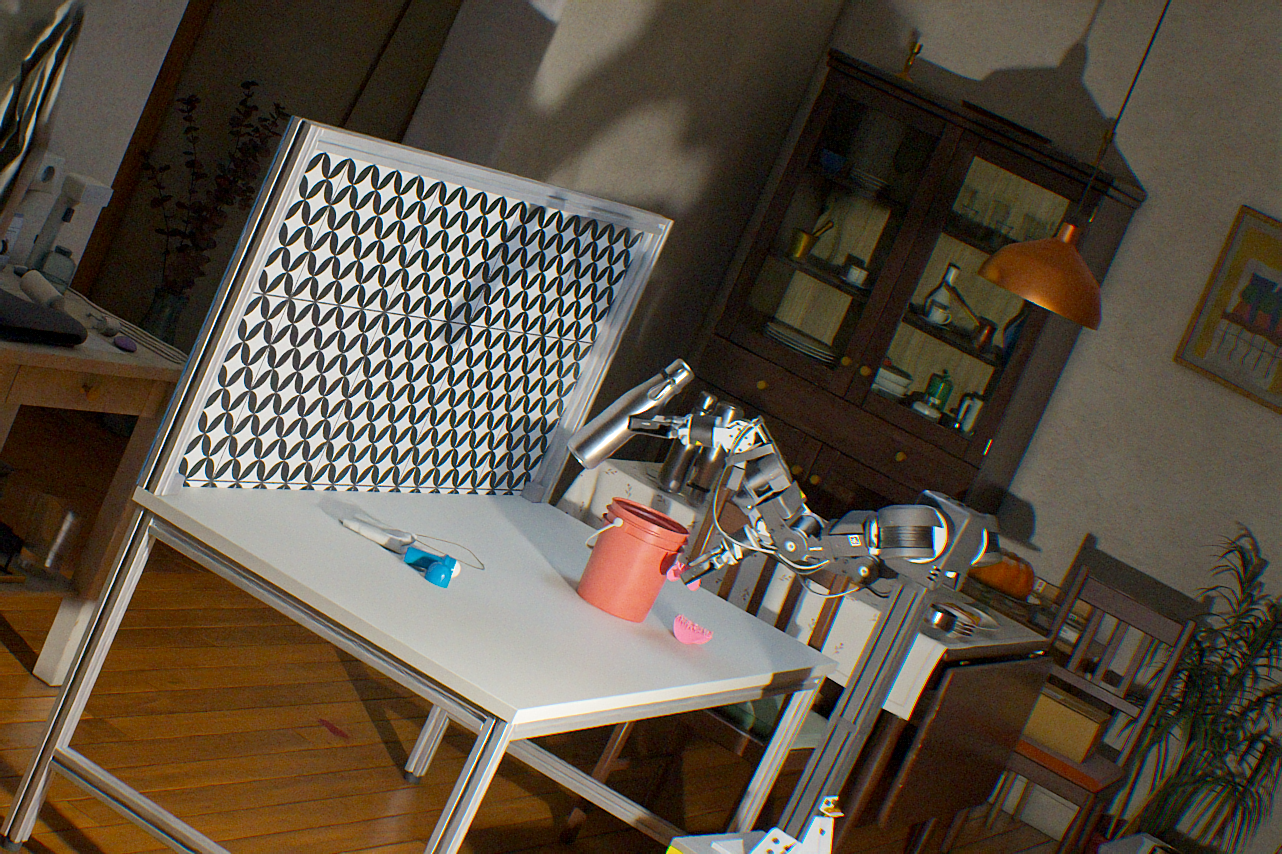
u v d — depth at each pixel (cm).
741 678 531.2
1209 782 739.1
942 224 830.8
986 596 822.2
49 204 608.1
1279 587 804.4
